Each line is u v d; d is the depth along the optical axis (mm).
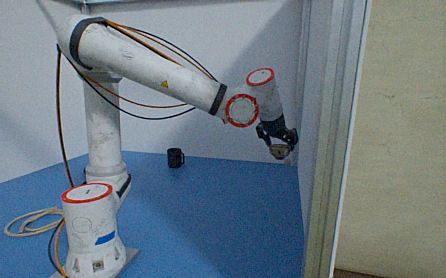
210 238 820
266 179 1329
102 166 713
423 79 1385
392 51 1391
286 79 1464
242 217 950
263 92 678
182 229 870
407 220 1583
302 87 1415
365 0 313
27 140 1374
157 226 887
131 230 861
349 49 329
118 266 653
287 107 1501
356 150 1563
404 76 1405
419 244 1599
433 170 1479
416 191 1529
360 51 327
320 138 366
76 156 1706
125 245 781
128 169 1471
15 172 1326
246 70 1511
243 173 1416
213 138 1672
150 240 807
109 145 707
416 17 1330
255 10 1419
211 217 949
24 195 1125
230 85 1558
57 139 1554
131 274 662
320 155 372
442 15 1301
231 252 752
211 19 1493
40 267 688
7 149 1280
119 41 532
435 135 1434
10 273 668
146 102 1737
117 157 735
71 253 619
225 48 1512
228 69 1538
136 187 1218
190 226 888
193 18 1518
